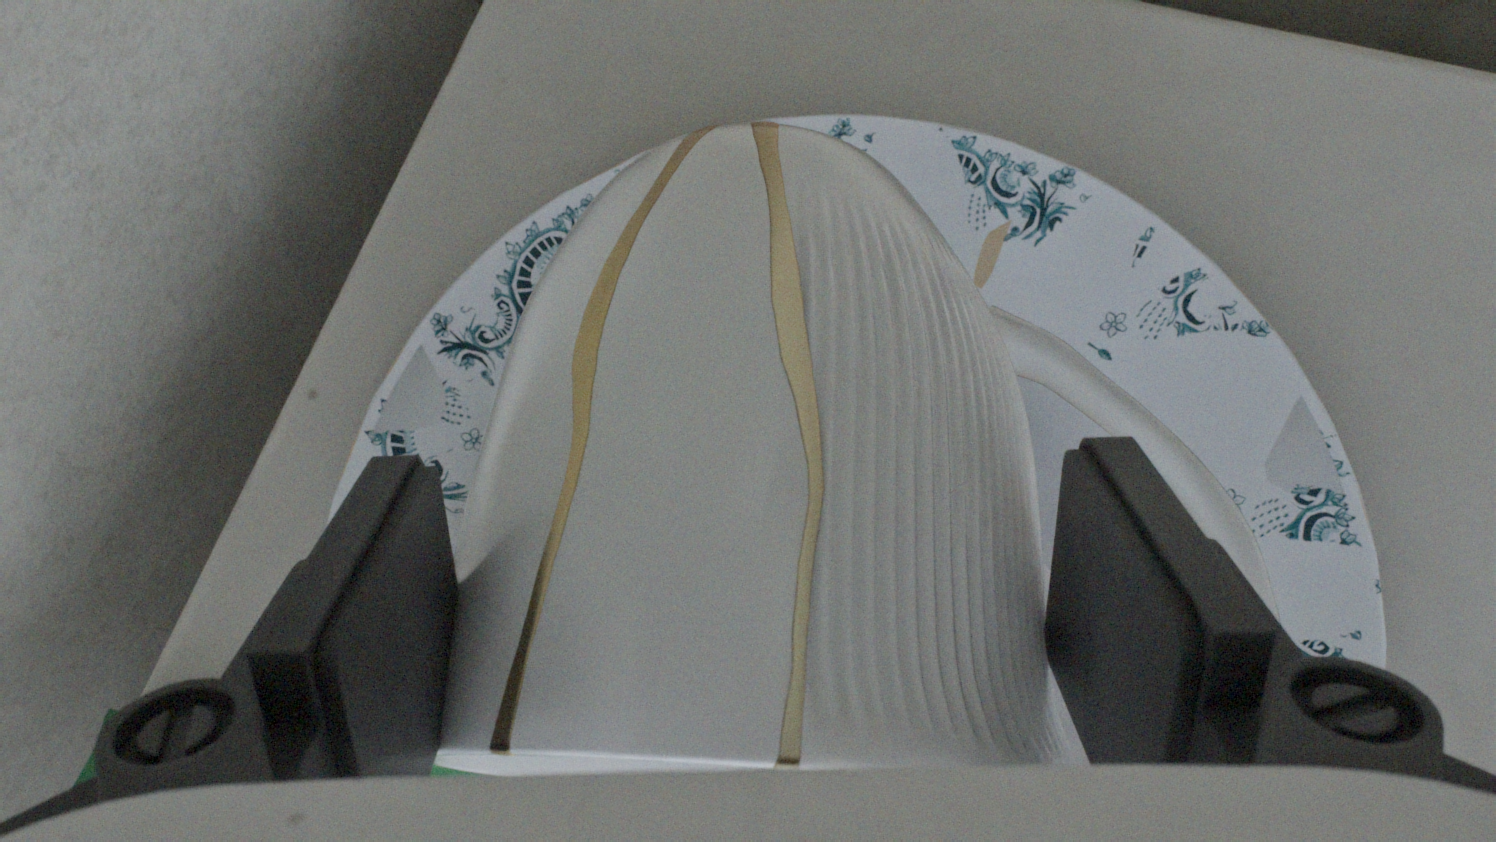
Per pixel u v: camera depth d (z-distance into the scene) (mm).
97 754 88
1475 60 466
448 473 348
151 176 411
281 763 94
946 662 120
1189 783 62
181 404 462
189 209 434
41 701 436
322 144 501
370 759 105
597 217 153
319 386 387
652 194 147
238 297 477
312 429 381
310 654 97
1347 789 61
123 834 62
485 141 411
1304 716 87
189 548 495
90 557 438
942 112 392
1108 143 380
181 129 418
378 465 126
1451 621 318
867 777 63
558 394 136
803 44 408
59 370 396
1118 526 111
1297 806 60
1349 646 293
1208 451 321
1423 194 360
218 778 85
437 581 130
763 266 135
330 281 538
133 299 420
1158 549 105
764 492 122
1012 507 137
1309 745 84
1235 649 93
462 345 356
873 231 142
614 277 140
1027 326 160
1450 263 352
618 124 407
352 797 63
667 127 404
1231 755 91
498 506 136
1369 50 381
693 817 60
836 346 131
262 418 518
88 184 384
